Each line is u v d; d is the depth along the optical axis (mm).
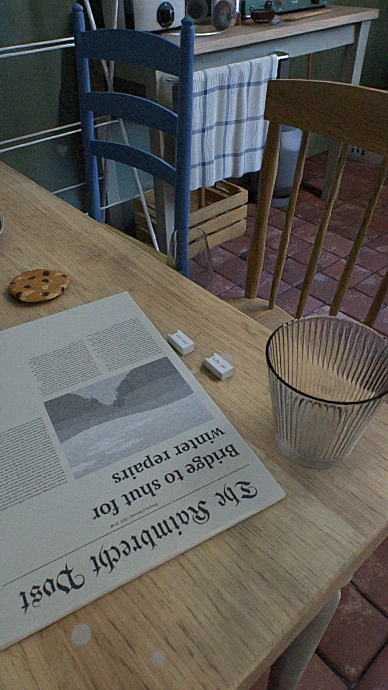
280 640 274
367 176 2661
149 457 361
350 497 338
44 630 279
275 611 283
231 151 1698
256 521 326
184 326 488
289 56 1655
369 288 1849
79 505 332
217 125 1600
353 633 954
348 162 2828
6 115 1677
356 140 743
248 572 301
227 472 349
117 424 386
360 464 358
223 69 1498
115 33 1007
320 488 344
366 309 1749
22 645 273
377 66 2902
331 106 757
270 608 285
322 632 581
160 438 374
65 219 677
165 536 314
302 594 290
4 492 342
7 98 1653
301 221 2280
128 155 1141
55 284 536
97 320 490
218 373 428
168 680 259
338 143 2234
